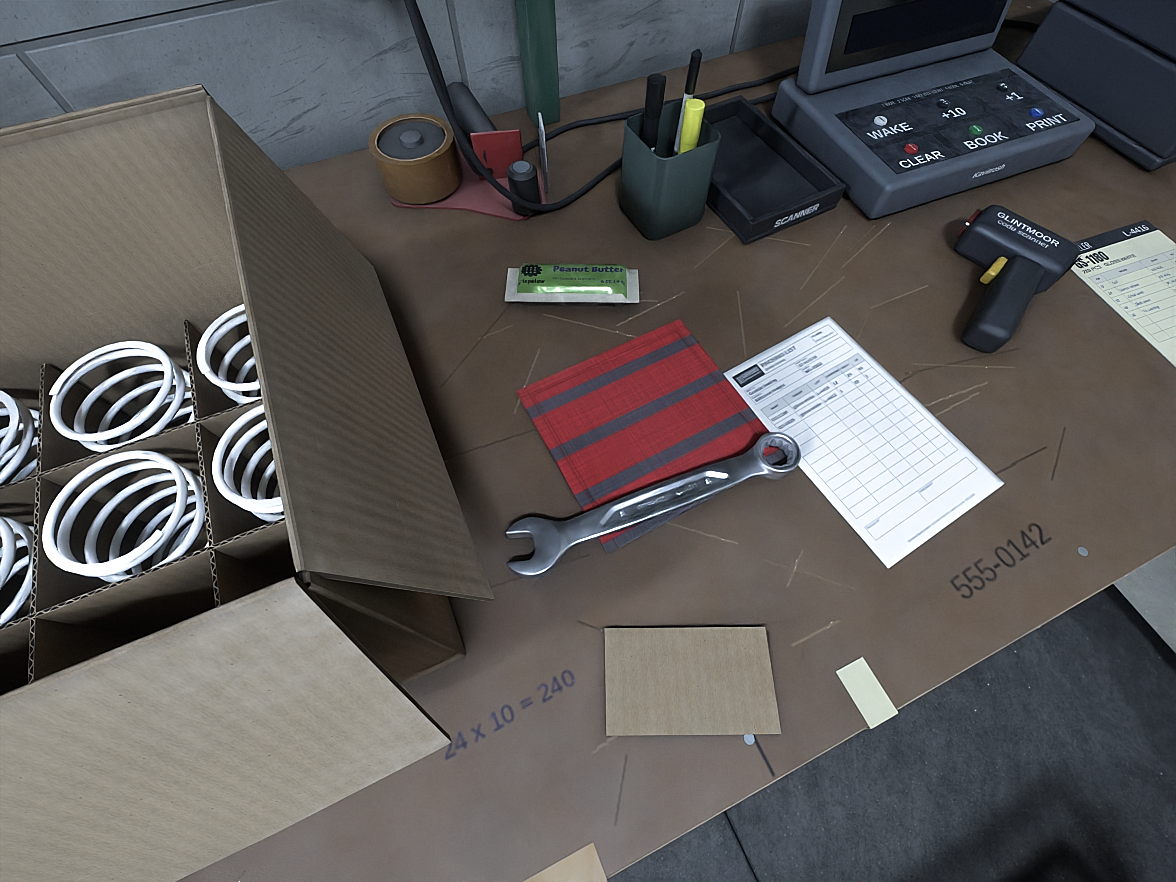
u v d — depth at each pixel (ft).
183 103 0.946
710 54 2.518
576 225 1.942
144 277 1.168
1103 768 3.548
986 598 1.321
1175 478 1.474
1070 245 1.702
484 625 1.289
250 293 0.732
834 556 1.370
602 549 1.377
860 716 1.198
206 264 1.202
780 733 1.171
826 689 1.224
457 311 1.750
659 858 3.321
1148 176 2.081
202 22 1.687
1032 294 1.645
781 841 3.362
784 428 1.545
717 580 1.341
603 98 2.316
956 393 1.604
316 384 0.773
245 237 0.800
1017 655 3.879
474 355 1.667
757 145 2.122
